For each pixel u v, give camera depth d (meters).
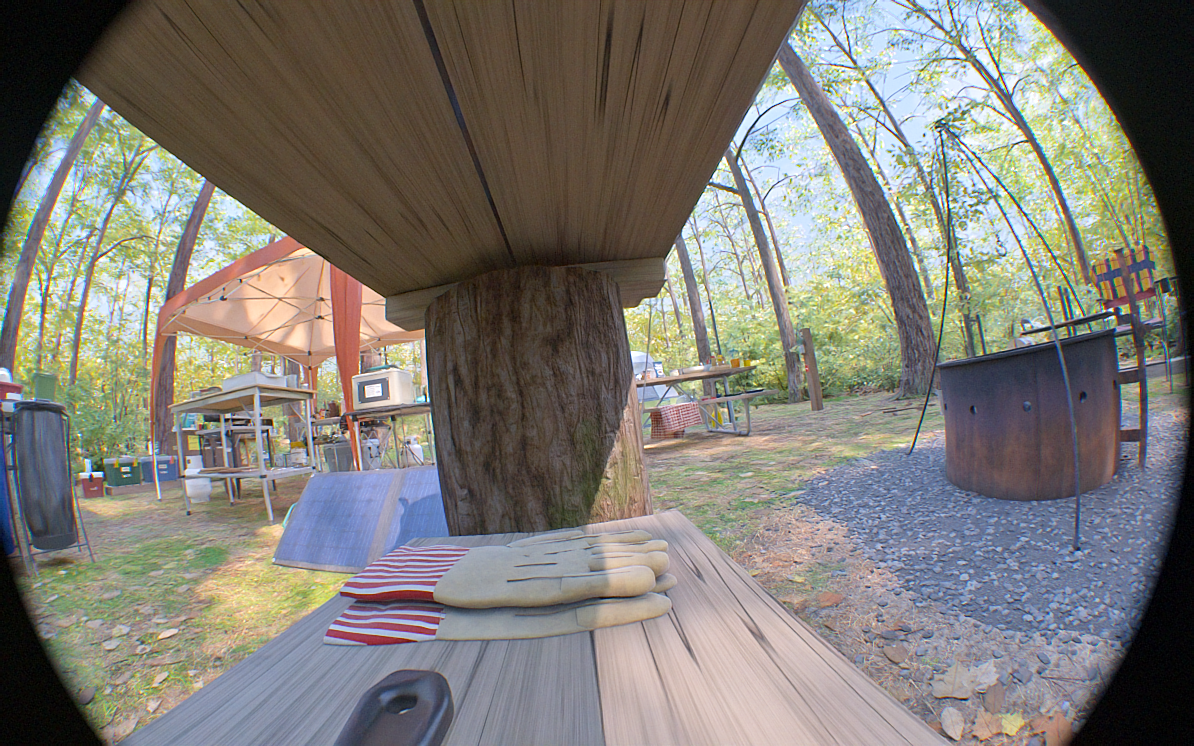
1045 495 0.367
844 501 1.014
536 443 0.402
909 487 0.919
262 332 3.377
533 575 0.223
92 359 7.014
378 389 1.616
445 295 0.453
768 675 0.110
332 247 0.340
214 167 0.145
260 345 3.654
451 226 0.369
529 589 0.205
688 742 0.084
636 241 0.480
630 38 0.156
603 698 0.118
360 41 0.114
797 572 0.673
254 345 3.553
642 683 0.126
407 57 0.141
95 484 1.191
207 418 2.259
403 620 0.181
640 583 0.196
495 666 0.147
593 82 0.196
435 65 0.155
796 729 0.073
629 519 0.398
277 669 0.107
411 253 0.409
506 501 0.404
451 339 0.439
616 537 0.287
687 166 0.310
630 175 0.323
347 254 0.366
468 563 0.247
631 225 0.432
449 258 0.447
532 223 0.397
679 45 0.161
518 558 0.254
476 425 0.418
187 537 0.974
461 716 0.106
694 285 12.845
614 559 0.235
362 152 0.215
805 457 1.852
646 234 0.461
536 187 0.326
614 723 0.101
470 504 0.427
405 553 0.270
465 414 0.427
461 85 0.179
